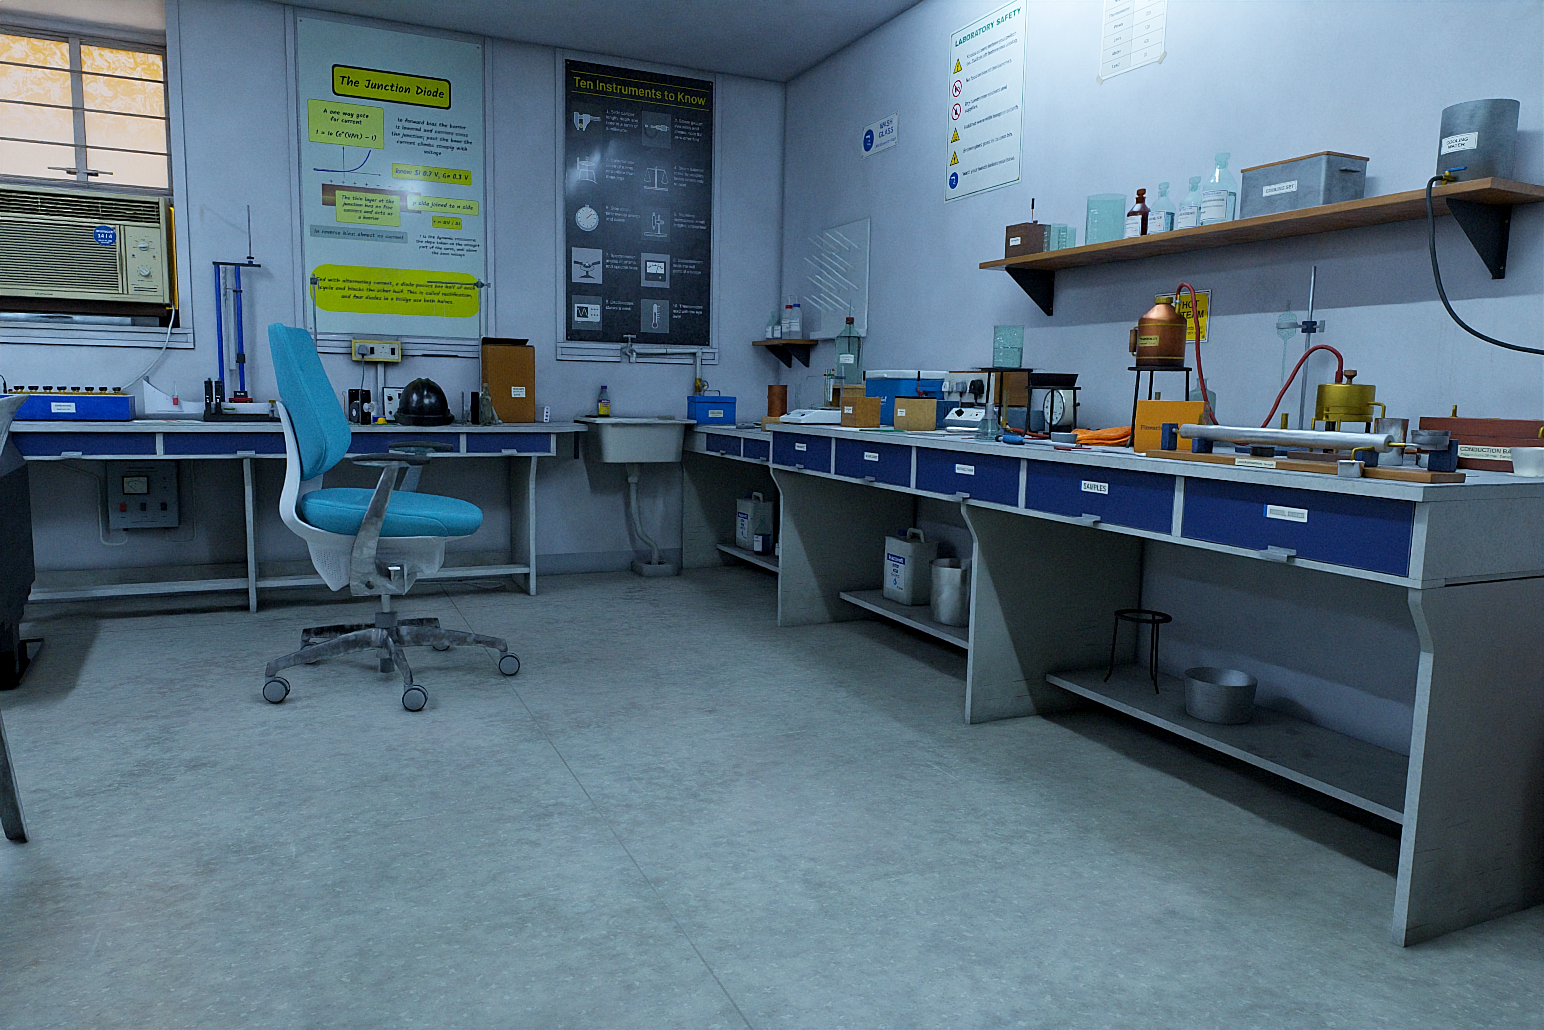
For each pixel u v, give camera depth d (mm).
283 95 4225
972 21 3715
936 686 3200
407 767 2437
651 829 2125
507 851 2012
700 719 2834
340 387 4446
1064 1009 1534
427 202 4498
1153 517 2140
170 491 4143
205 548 4304
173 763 2430
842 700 3035
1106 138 3128
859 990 1572
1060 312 3340
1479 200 2048
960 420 3266
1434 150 2235
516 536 4684
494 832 2095
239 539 4354
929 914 1804
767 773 2448
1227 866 2014
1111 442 2625
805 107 4933
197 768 2402
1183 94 2855
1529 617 1765
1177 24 2866
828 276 4534
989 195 3659
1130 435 2509
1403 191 2300
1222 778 2479
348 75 4311
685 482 5120
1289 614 2600
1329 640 2501
